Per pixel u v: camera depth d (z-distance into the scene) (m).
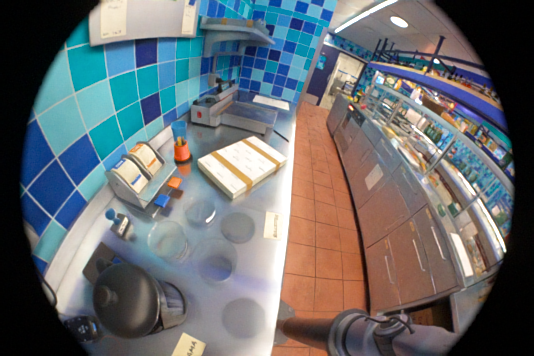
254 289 0.326
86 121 0.222
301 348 0.773
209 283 0.311
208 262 0.345
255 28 0.494
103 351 0.106
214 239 0.390
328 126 3.572
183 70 0.544
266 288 0.333
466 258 0.436
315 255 1.355
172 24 0.317
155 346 0.174
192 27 0.412
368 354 0.169
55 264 0.141
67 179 0.201
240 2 0.626
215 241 0.387
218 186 0.510
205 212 0.437
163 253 0.324
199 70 0.663
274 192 0.552
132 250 0.299
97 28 0.115
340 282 1.200
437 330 0.085
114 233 0.295
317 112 4.392
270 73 1.223
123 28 0.176
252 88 1.346
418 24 0.773
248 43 0.951
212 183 0.515
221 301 0.289
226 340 0.230
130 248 0.300
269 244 0.417
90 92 0.201
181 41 0.431
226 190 0.486
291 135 0.881
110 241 0.287
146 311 0.115
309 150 2.615
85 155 0.247
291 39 0.980
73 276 0.177
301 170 2.174
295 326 0.479
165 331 0.206
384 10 0.942
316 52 1.021
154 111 0.485
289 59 1.108
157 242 0.337
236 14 0.679
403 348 0.109
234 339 0.236
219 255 0.364
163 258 0.316
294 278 1.171
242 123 0.777
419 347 0.084
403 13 0.769
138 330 0.097
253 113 0.837
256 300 0.308
